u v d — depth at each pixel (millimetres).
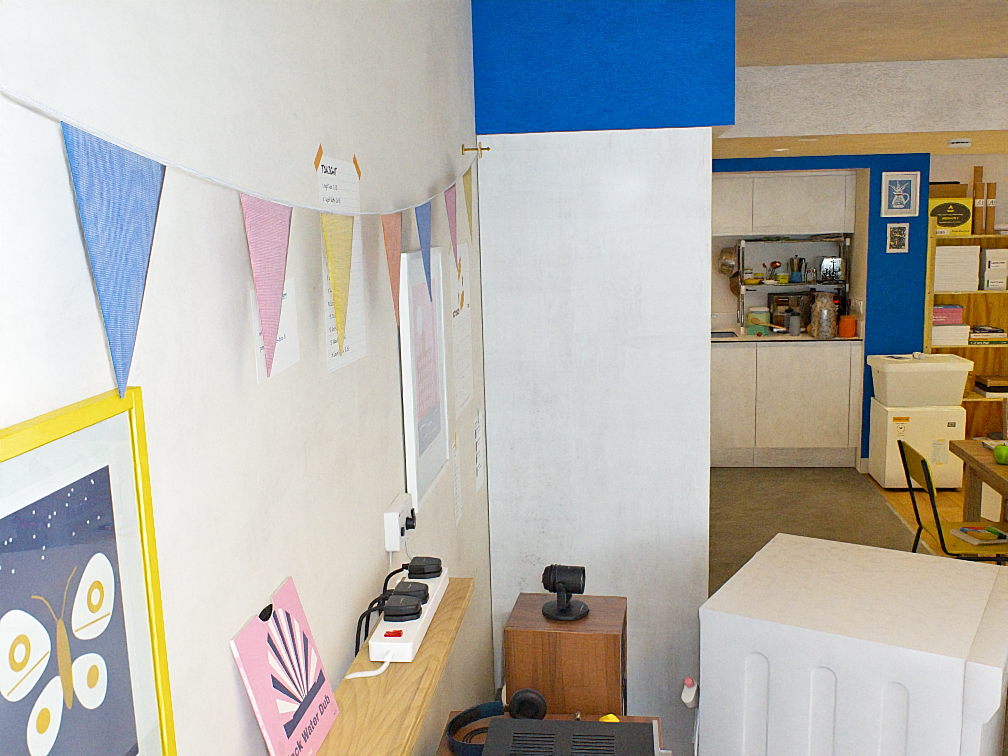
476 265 2776
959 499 5931
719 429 6711
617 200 2767
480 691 2784
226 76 1010
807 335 6737
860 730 2108
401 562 1800
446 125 2309
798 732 2186
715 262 7163
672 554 2928
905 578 2405
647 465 2890
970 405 6724
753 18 3236
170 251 882
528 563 2983
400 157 1819
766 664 2205
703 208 2744
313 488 1289
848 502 5943
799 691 2169
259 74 1104
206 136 960
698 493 2887
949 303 6622
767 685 2211
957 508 5759
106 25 771
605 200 2771
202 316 949
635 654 2996
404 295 1762
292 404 1209
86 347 740
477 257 2797
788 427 6656
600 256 2799
